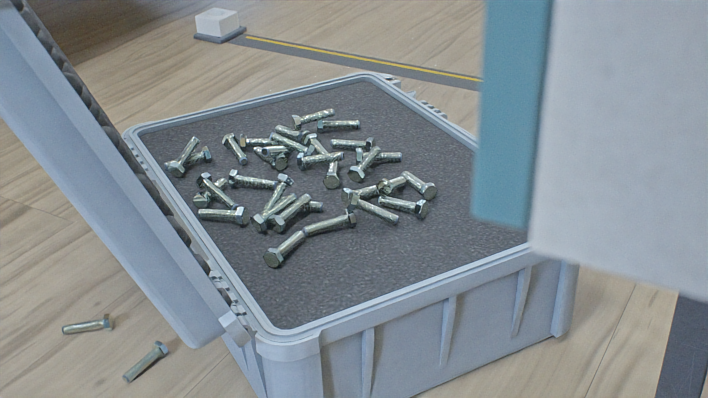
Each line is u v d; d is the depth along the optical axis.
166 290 0.639
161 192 0.961
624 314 0.976
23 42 0.489
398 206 0.899
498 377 0.890
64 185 0.560
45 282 1.069
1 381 0.912
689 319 0.754
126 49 1.817
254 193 0.951
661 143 0.202
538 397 0.863
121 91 1.612
